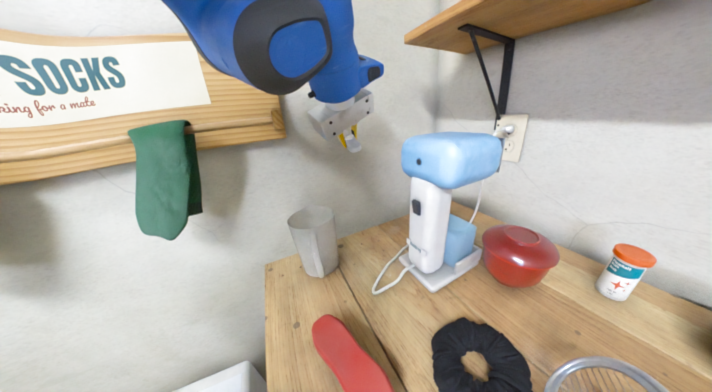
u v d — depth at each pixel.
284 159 0.447
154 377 0.448
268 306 0.303
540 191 0.406
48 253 0.280
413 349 0.230
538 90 0.361
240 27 0.144
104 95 0.254
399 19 0.461
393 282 0.321
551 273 0.313
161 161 0.274
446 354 0.201
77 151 0.227
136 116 0.284
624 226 0.290
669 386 0.154
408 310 0.282
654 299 0.235
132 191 0.325
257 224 0.465
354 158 0.534
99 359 0.369
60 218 0.277
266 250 0.498
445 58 0.533
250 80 0.178
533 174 0.411
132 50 0.254
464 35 0.352
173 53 0.281
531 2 0.230
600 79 0.274
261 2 0.144
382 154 0.573
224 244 0.441
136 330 0.395
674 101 0.211
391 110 0.539
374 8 0.424
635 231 0.277
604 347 0.196
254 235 0.470
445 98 0.572
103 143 0.240
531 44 0.347
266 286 0.344
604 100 0.278
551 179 0.381
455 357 0.200
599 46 0.263
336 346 0.205
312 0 0.168
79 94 0.238
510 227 0.308
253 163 0.417
